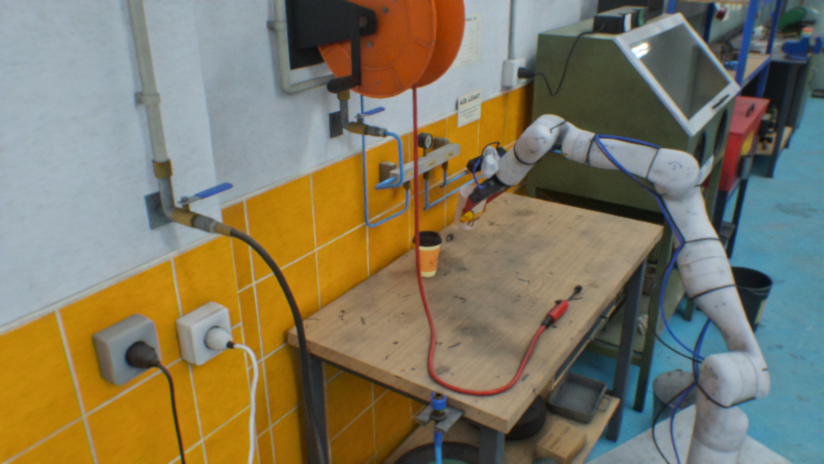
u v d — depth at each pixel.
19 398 0.979
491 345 1.526
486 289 1.766
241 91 1.341
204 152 1.172
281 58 1.362
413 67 1.304
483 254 1.958
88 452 1.101
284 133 1.471
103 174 1.019
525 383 1.398
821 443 2.465
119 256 1.075
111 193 1.038
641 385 2.577
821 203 4.642
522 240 2.046
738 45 5.423
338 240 1.713
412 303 1.700
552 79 2.349
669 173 1.367
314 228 1.622
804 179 5.093
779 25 6.588
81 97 0.963
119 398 1.129
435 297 1.728
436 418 1.317
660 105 2.177
